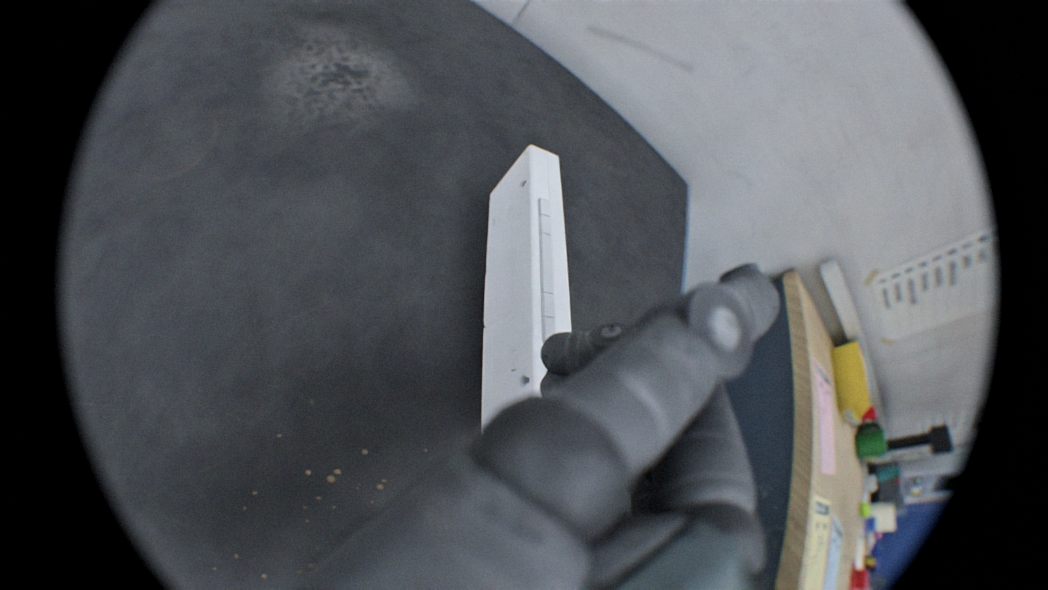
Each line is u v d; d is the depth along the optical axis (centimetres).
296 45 21.1
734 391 53.7
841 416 50.9
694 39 35.0
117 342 9.1
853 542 42.7
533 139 32.8
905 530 104.0
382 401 17.1
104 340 8.6
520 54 39.4
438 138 26.1
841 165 36.5
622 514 8.8
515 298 18.7
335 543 12.4
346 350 17.0
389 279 19.9
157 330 10.8
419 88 27.1
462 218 24.5
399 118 24.6
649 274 35.1
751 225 53.9
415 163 24.0
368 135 22.5
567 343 9.5
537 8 39.7
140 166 11.6
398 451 16.5
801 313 48.4
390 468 15.8
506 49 38.1
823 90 30.5
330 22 24.1
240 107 16.9
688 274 70.4
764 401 46.7
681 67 39.2
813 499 29.3
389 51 26.8
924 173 27.8
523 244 19.1
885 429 76.0
